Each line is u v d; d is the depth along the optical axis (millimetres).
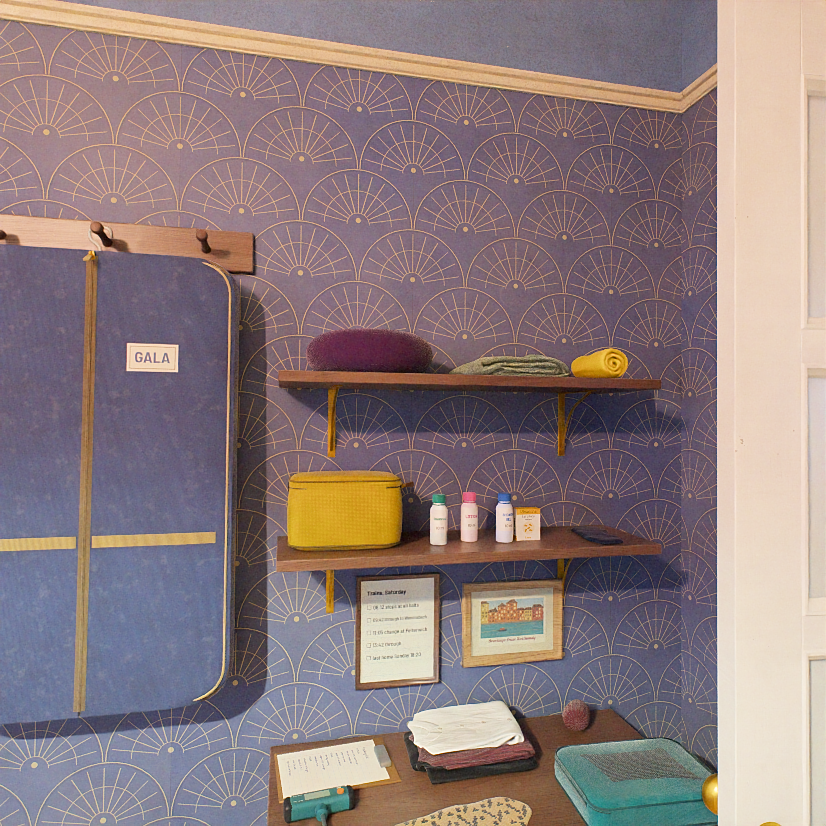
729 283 698
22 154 1230
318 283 1360
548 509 1478
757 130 695
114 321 1157
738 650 682
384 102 1401
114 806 1250
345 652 1362
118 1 1276
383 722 1379
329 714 1352
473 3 1455
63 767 1230
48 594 1110
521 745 1220
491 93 1461
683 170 1569
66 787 1231
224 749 1300
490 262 1454
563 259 1497
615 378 1261
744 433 687
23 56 1233
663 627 1545
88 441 1135
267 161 1339
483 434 1443
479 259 1448
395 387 1291
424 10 1427
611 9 1539
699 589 1491
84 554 1124
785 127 699
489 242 1454
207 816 1291
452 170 1436
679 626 1555
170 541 1158
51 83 1244
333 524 1177
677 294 1569
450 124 1436
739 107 693
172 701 1149
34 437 1117
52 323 1132
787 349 695
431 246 1421
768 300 693
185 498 1170
